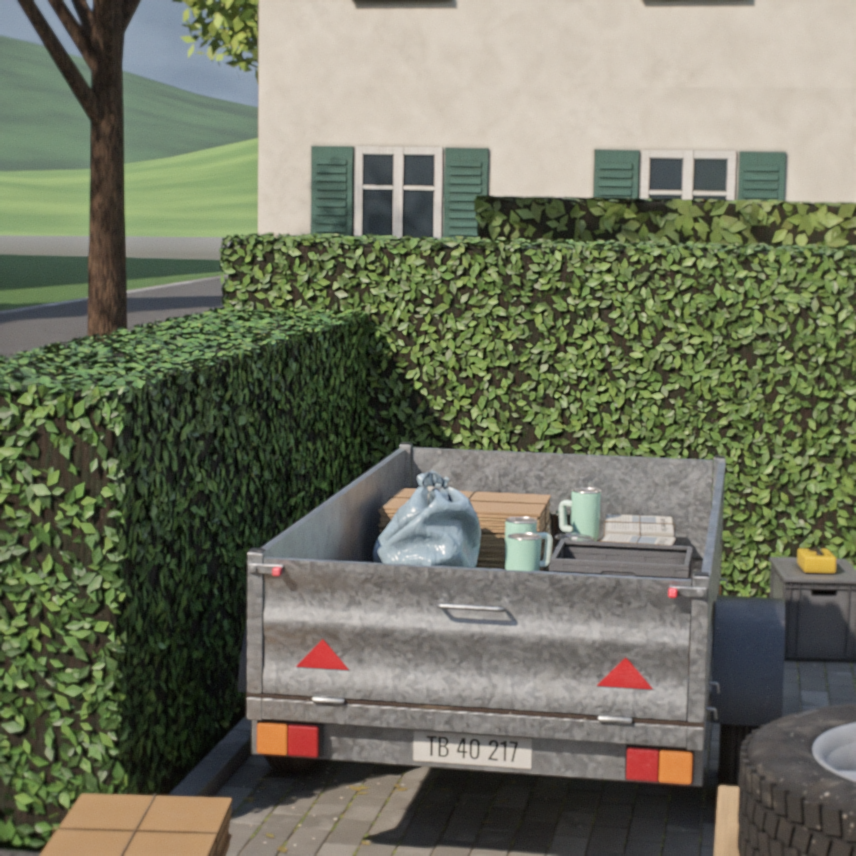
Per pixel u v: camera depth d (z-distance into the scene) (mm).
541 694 4585
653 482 6512
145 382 5044
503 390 7794
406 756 4719
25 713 4995
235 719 6103
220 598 5872
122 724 4965
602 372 7721
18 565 4928
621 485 6533
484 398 7818
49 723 4977
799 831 2647
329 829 5188
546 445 7790
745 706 5144
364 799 5442
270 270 7907
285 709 4707
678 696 4532
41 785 5006
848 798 2608
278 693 4705
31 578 4929
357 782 5596
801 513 7650
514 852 5031
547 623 4570
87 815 4413
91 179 12018
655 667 4537
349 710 4677
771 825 2703
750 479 7664
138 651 5051
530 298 7735
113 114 11939
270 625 4686
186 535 5413
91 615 4928
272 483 6438
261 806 5365
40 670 4956
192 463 5520
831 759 2887
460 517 5629
